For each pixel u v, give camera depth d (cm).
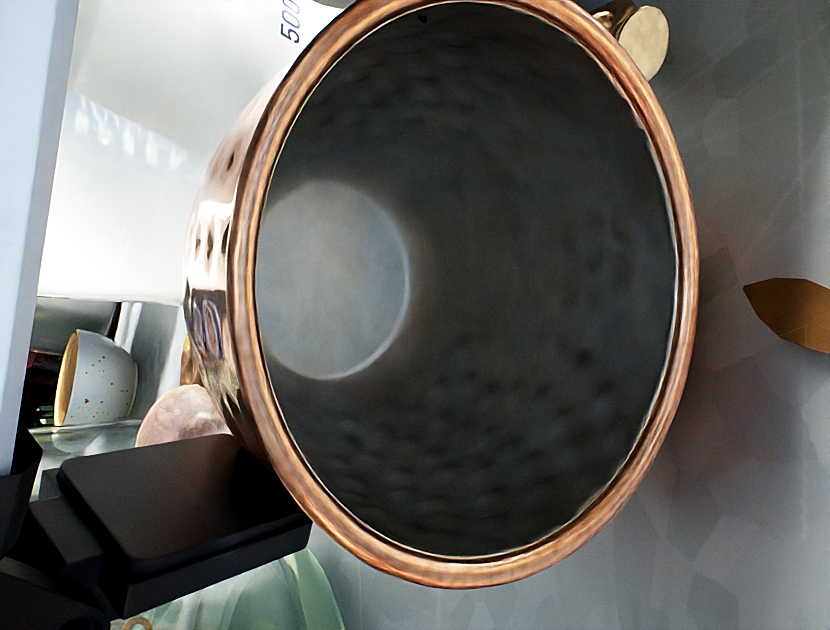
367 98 15.6
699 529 12.1
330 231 18.4
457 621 16.7
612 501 10.4
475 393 16.8
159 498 11.0
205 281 9.8
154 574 9.6
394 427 17.3
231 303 7.9
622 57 10.2
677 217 10.9
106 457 11.6
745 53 13.0
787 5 12.5
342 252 18.6
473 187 17.1
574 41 10.1
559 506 11.1
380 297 19.1
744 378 11.9
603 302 13.4
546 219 15.2
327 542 22.4
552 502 11.4
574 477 11.6
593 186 13.1
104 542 9.9
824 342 10.8
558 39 10.4
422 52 13.1
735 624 11.3
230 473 12.5
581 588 13.9
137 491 11.0
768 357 11.6
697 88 13.8
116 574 9.4
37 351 53.9
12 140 5.3
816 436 10.8
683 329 11.0
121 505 10.5
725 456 11.9
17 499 6.2
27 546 9.6
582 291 14.3
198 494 11.5
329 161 17.9
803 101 11.9
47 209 6.0
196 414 27.2
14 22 5.0
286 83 8.1
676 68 14.3
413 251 19.3
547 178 14.5
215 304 9.3
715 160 13.1
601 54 10.1
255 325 8.0
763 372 11.7
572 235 14.4
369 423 17.6
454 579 9.2
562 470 12.2
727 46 13.4
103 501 10.4
